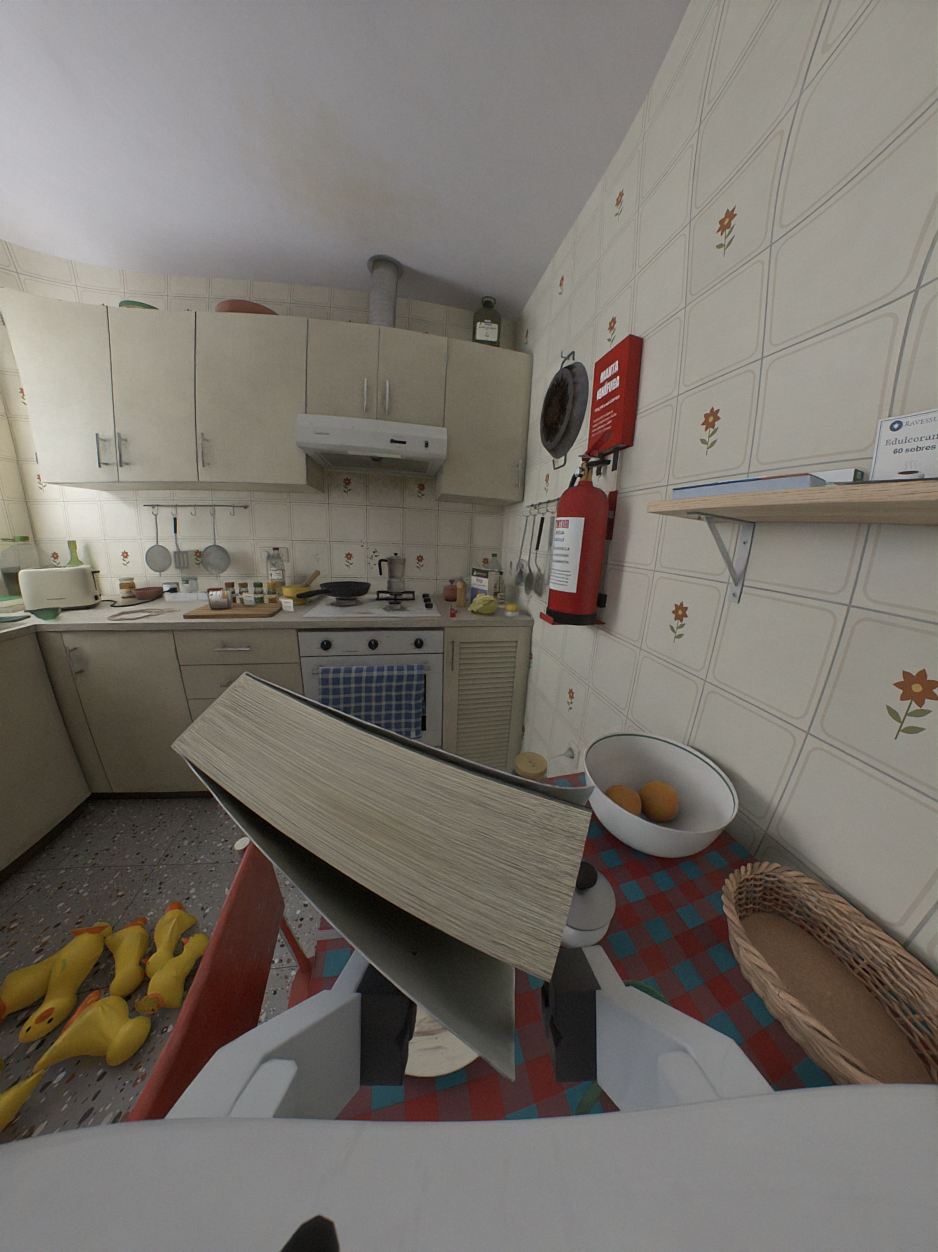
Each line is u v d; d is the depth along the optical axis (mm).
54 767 992
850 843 362
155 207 887
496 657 1501
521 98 640
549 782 668
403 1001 52
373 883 58
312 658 1276
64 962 624
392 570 1625
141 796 1278
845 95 328
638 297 736
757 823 498
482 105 657
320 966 322
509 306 1516
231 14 562
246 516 1561
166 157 763
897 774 321
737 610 551
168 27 585
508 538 1839
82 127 724
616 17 534
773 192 400
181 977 678
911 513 257
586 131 696
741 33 435
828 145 340
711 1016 285
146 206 883
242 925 339
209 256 1101
